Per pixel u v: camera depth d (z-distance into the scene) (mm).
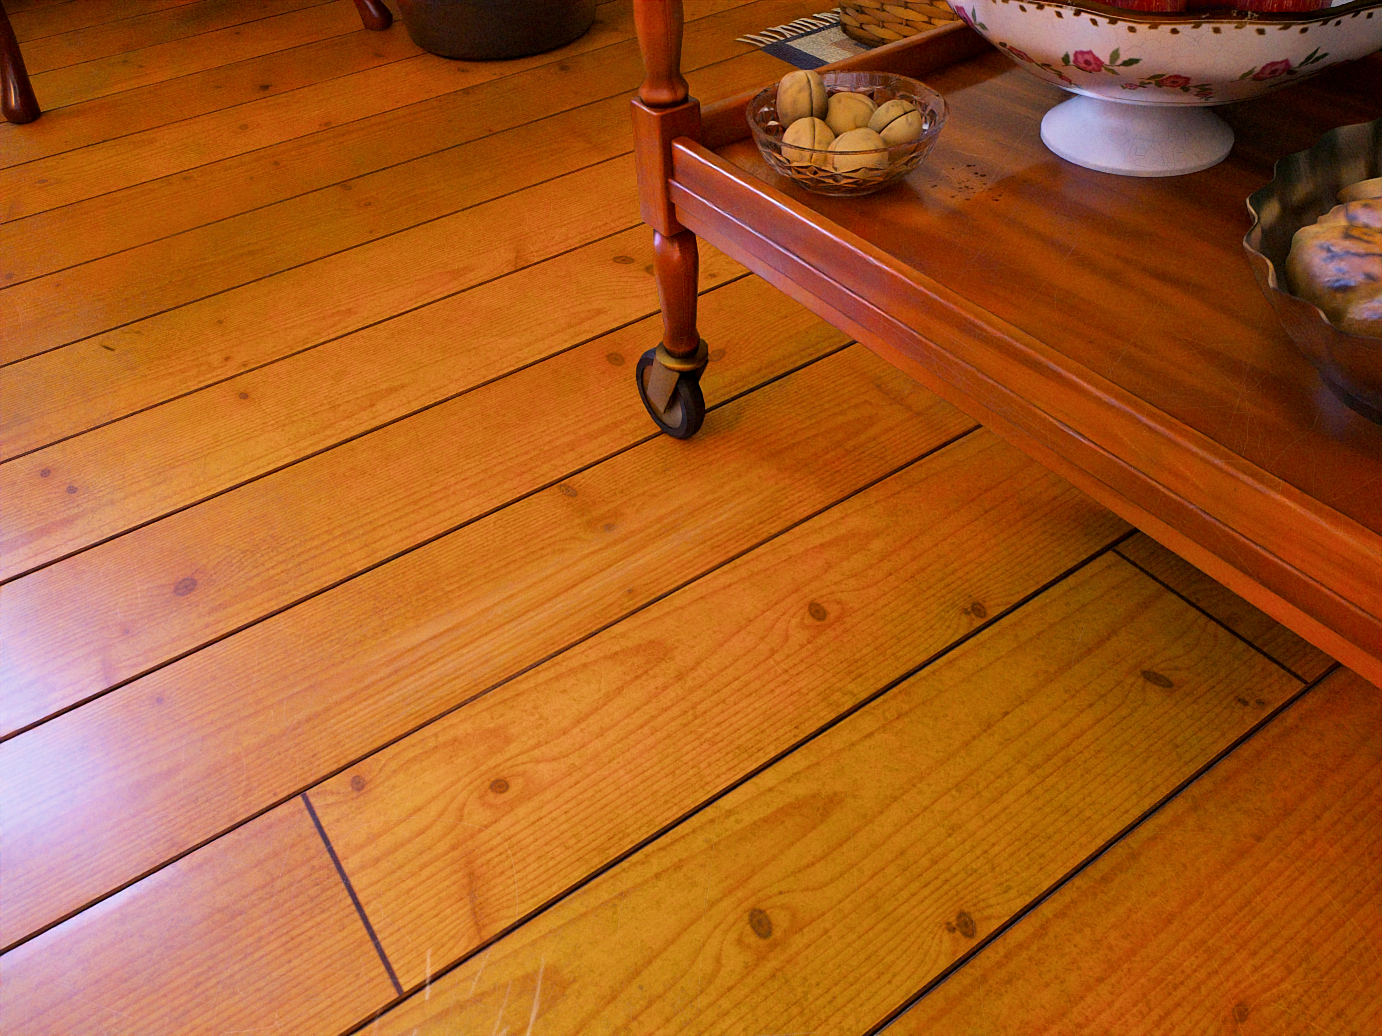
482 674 678
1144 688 645
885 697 650
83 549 783
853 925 548
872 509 769
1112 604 694
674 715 648
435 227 1106
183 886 584
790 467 806
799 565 733
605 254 1049
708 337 937
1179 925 540
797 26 1455
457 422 868
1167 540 453
